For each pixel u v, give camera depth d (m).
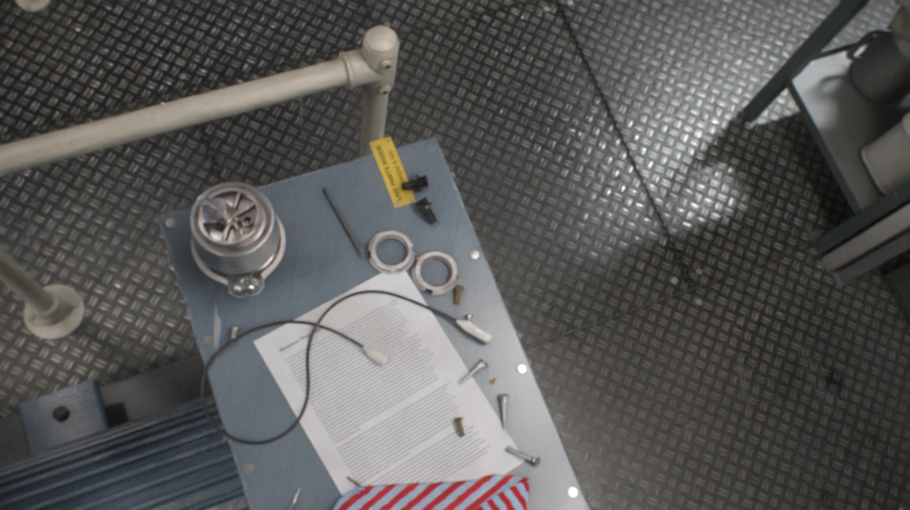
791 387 2.071
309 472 1.034
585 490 1.932
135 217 1.992
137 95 2.086
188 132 2.073
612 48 2.302
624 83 2.273
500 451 1.071
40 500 1.224
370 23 2.230
